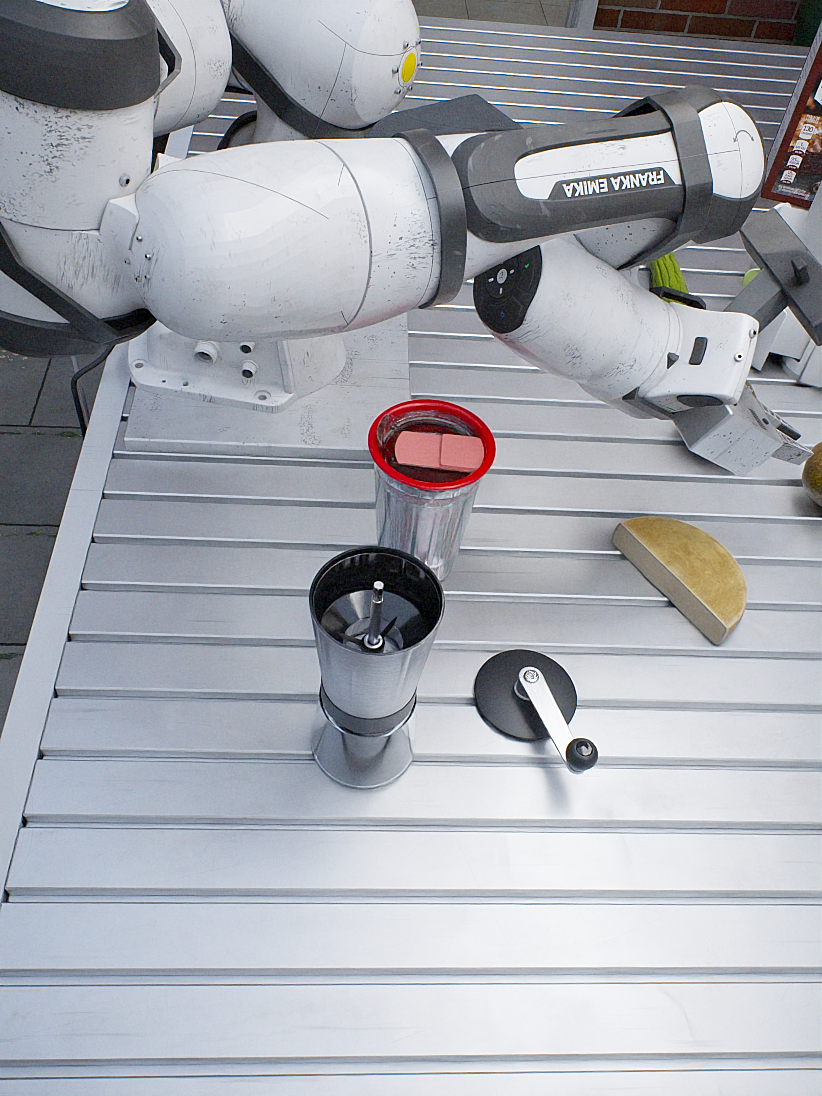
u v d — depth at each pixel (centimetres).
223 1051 59.1
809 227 110.7
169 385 94.2
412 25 70.2
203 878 65.9
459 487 71.3
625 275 70.7
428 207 53.0
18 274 49.2
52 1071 58.6
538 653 79.7
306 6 67.9
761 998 63.9
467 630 81.3
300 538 86.4
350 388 97.5
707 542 86.5
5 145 45.0
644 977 65.3
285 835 68.3
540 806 71.5
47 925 63.0
